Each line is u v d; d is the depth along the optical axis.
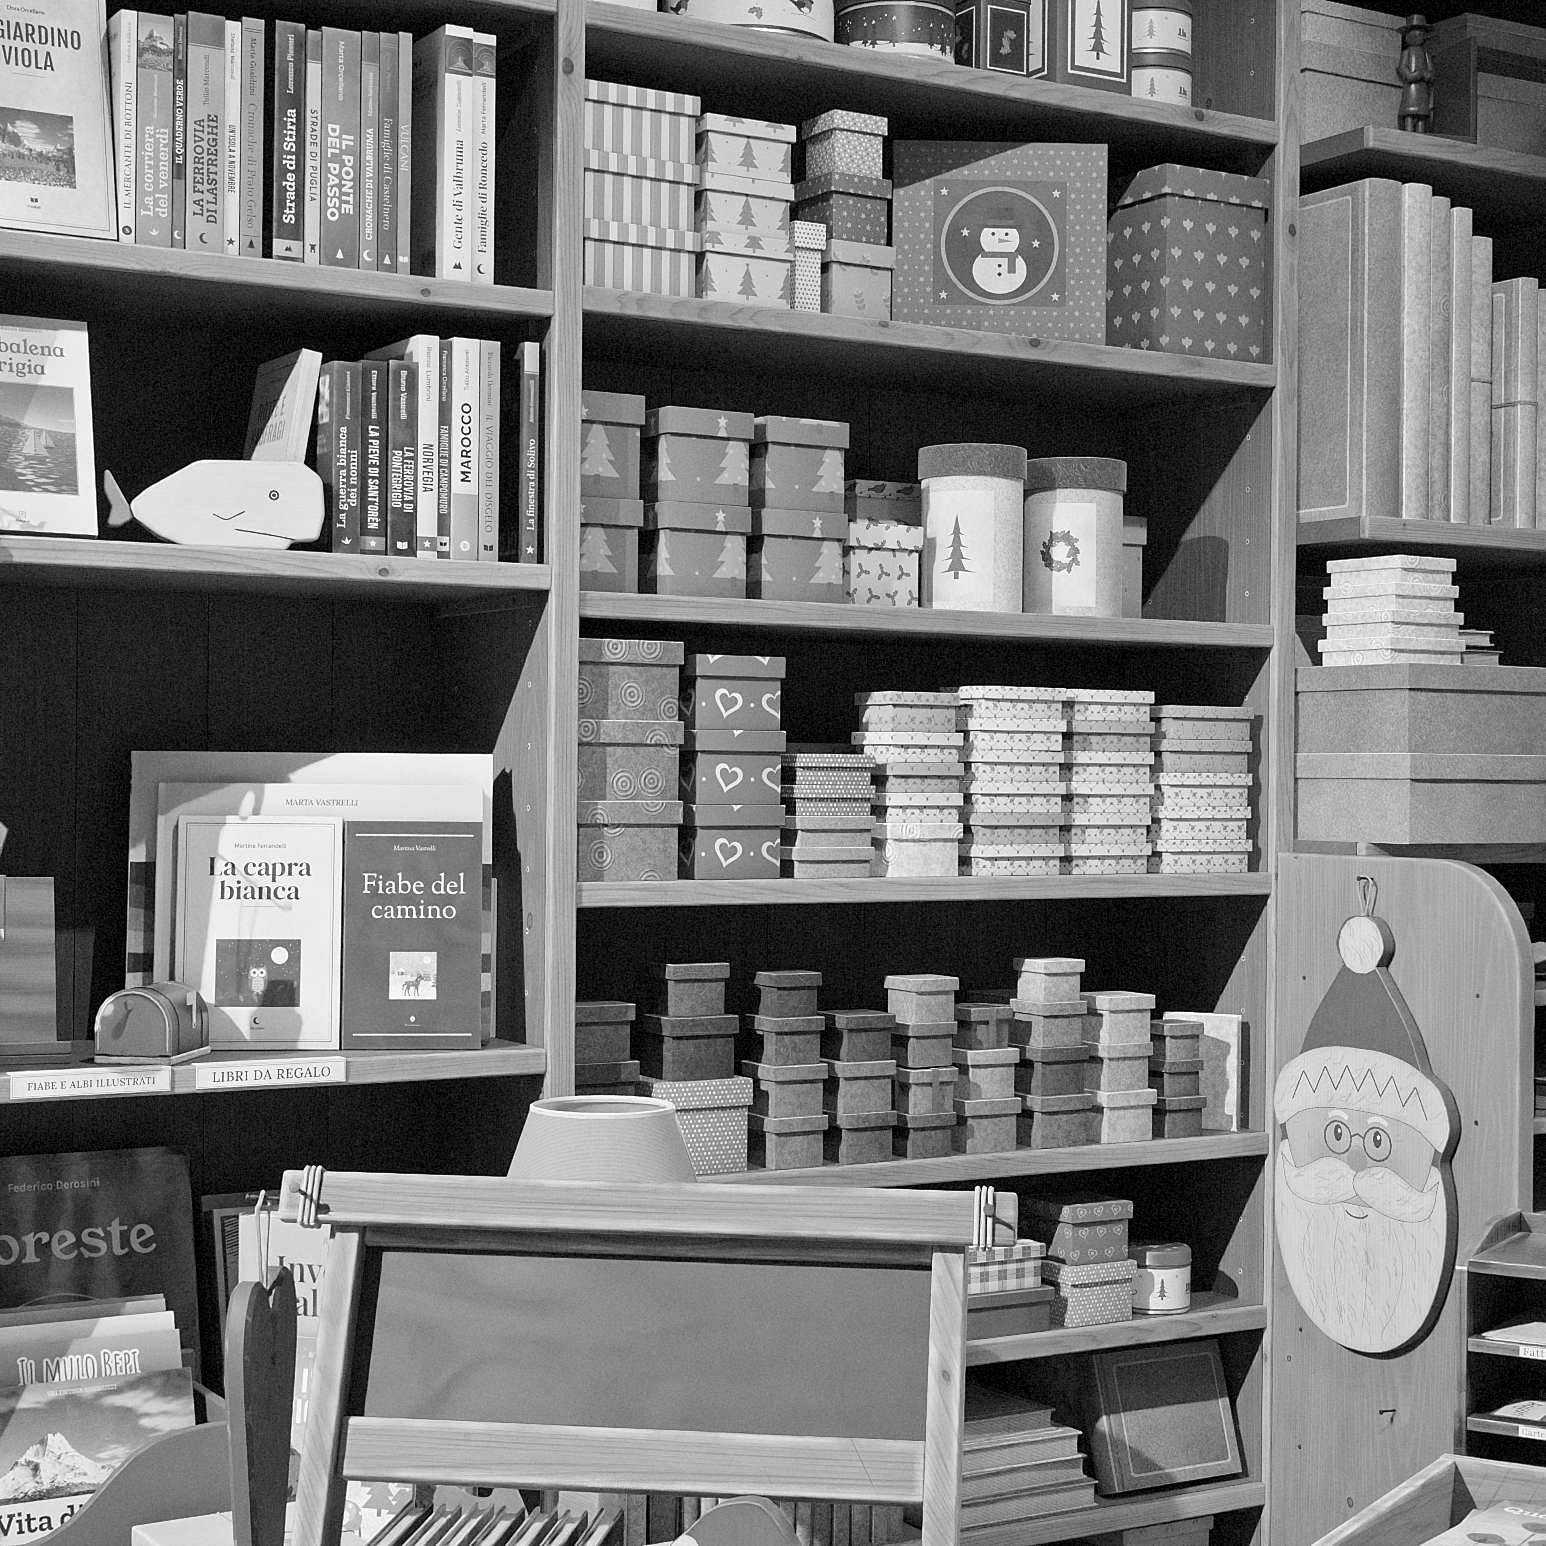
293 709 2.826
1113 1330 3.038
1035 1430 3.043
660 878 2.745
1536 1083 2.881
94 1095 2.427
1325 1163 3.047
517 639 2.736
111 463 2.724
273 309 2.645
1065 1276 3.024
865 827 2.876
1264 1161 3.167
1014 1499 2.994
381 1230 1.637
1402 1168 2.940
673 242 2.749
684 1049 2.779
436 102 2.635
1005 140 3.157
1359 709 3.084
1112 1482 3.077
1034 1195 3.104
